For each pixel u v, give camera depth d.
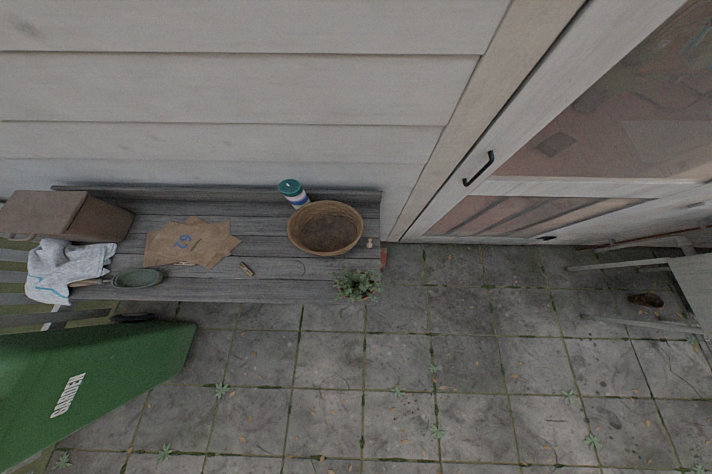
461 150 0.544
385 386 1.266
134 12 0.284
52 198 0.636
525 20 0.282
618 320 1.207
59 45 0.324
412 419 1.206
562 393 1.249
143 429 1.195
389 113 0.436
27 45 0.325
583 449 1.154
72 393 0.752
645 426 1.189
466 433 1.182
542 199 0.824
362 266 0.726
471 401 1.236
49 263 0.716
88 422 0.813
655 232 1.223
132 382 0.972
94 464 1.140
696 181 0.670
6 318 0.988
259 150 0.565
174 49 0.326
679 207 0.877
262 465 1.135
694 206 0.826
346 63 0.345
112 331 0.989
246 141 0.534
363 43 0.312
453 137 0.499
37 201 0.632
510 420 1.203
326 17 0.284
